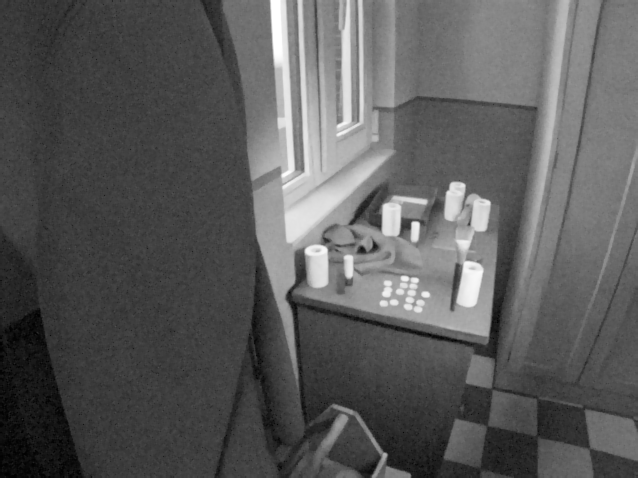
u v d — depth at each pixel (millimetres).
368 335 779
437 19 1546
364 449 729
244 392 386
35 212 310
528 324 1350
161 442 323
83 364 277
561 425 1311
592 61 934
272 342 449
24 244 304
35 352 324
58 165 230
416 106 1745
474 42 1525
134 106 229
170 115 238
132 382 295
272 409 487
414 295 763
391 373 798
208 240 271
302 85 947
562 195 1120
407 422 843
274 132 673
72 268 253
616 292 1156
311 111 988
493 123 1641
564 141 1053
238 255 287
